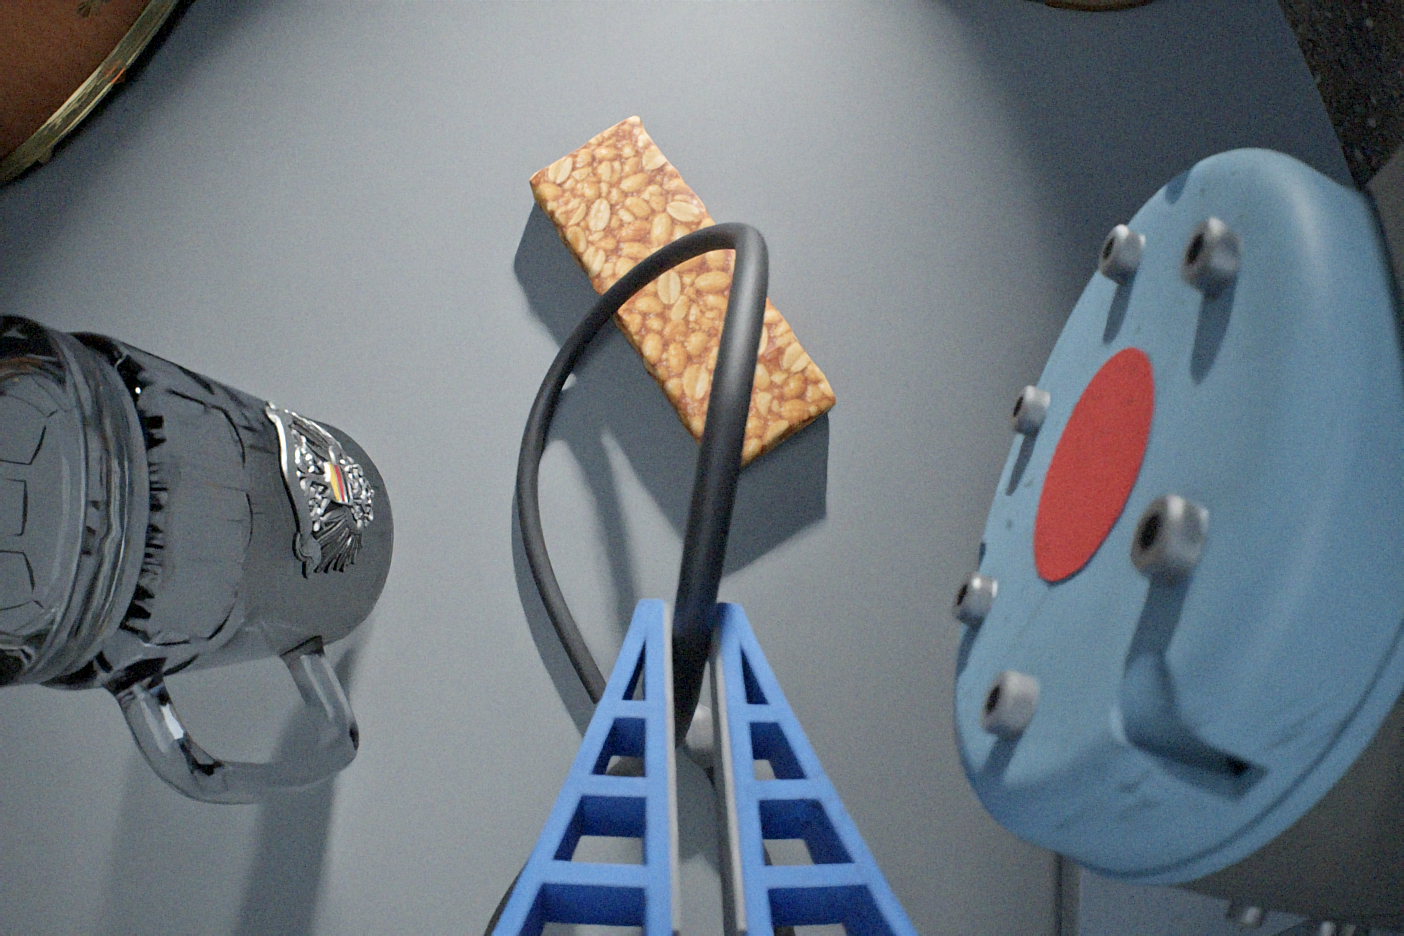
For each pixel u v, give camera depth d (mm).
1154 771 59
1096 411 95
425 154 279
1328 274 53
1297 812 54
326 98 284
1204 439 65
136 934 253
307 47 288
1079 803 67
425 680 260
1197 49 273
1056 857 245
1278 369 55
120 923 254
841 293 267
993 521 126
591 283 257
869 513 259
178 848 256
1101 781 64
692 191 259
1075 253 265
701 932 248
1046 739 76
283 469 190
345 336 273
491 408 268
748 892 96
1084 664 75
